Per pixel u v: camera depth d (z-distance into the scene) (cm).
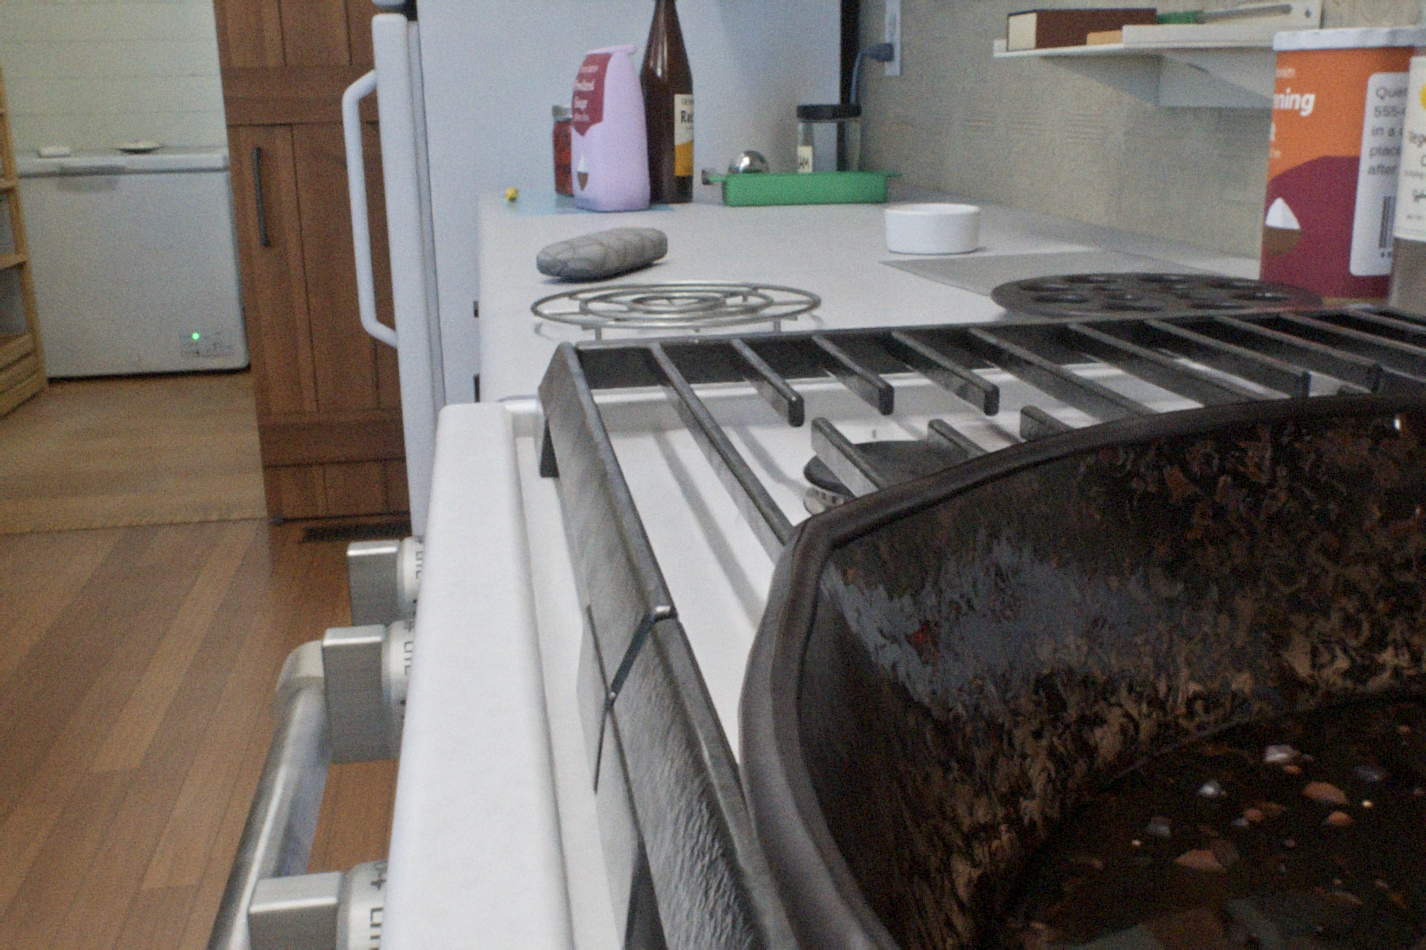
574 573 47.9
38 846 205.5
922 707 18.9
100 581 318.8
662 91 178.3
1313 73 88.0
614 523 38.6
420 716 33.5
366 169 338.8
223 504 377.6
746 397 68.4
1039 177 159.6
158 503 379.8
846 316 90.4
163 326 543.9
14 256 510.9
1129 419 23.8
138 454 433.0
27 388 512.9
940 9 189.6
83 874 197.8
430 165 217.0
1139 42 102.6
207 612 298.2
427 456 228.5
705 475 59.8
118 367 545.1
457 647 37.5
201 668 268.8
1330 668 24.4
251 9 326.8
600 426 48.9
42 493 391.8
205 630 288.1
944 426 47.8
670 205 180.8
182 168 530.1
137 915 187.6
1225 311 70.3
